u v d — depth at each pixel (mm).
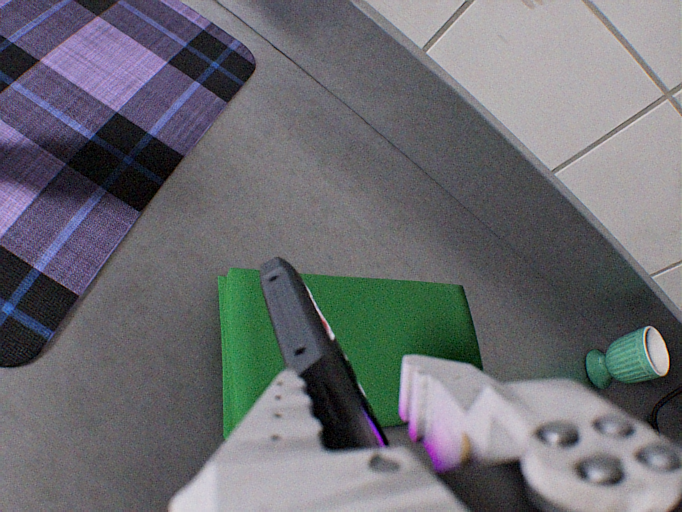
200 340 272
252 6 380
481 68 366
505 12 328
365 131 416
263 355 269
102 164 280
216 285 290
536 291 451
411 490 57
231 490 56
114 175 281
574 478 53
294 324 153
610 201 399
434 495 56
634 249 422
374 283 331
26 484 198
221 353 275
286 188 347
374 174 399
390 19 367
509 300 425
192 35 357
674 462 53
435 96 376
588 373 441
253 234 318
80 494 209
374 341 311
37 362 222
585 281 445
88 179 271
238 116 351
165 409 246
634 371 402
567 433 61
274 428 88
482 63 363
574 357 443
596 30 309
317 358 134
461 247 419
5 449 199
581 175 395
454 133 393
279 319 159
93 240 260
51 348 229
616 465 53
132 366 247
